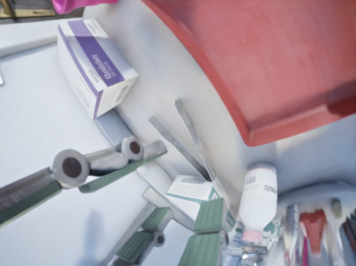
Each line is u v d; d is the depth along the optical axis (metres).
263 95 0.112
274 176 0.138
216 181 0.237
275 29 0.063
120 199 0.245
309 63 0.062
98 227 0.180
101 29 0.143
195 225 0.063
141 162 0.068
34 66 0.127
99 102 0.155
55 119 0.176
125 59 0.168
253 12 0.063
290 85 0.088
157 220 0.084
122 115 0.276
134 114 0.249
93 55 0.127
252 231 0.094
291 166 0.137
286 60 0.076
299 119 0.095
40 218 0.093
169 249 0.264
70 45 0.100
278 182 0.167
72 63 0.121
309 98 0.080
